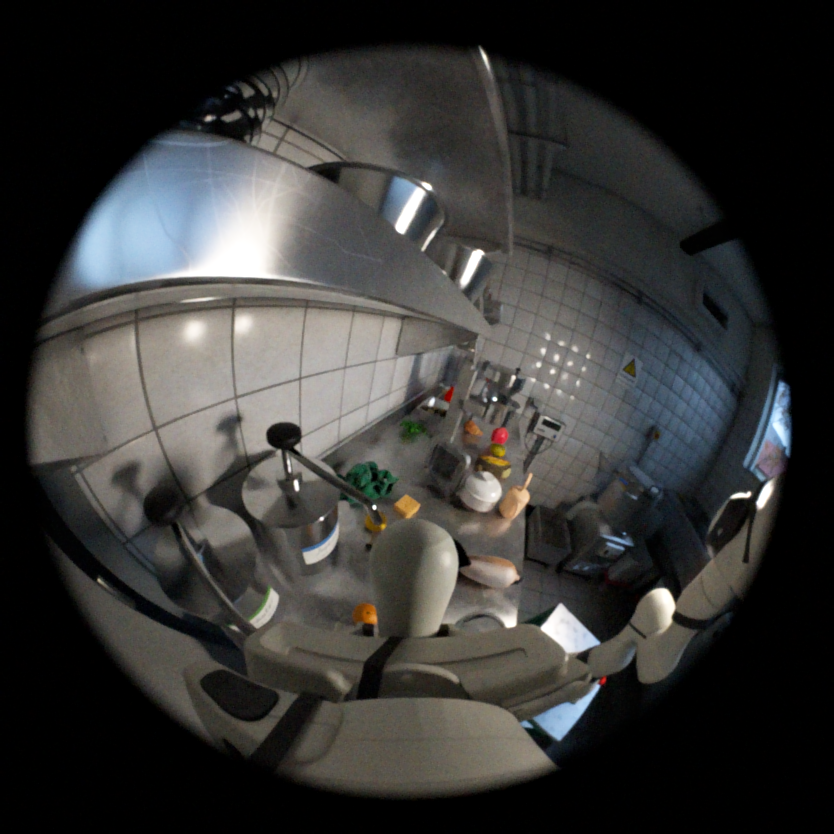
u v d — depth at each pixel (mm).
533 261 1100
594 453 1345
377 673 53
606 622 688
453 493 678
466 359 762
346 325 482
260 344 300
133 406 125
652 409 989
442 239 283
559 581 1141
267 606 196
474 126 86
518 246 1098
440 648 88
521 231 1034
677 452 898
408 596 121
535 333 1298
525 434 1576
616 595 887
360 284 65
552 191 750
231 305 221
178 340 166
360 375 631
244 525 223
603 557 966
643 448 1101
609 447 1267
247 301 241
